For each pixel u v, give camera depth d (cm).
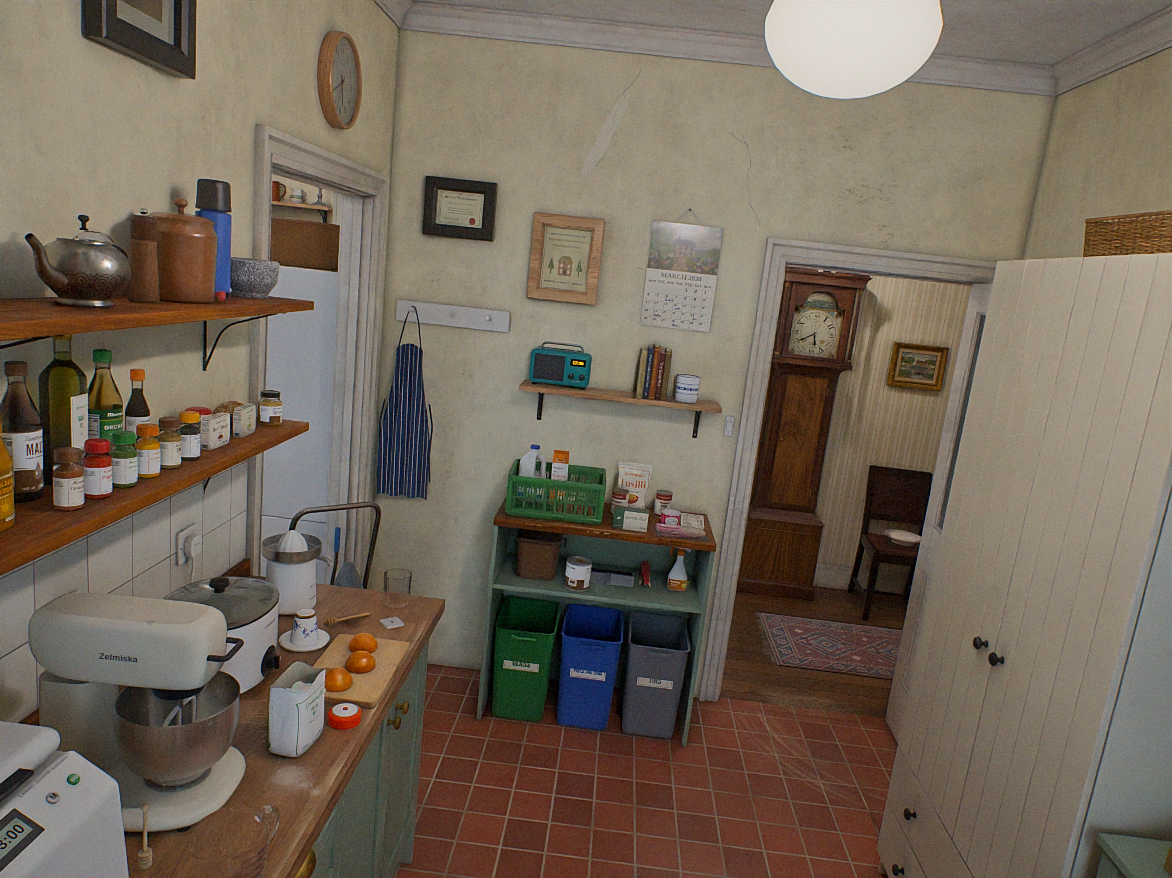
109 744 143.2
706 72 324.8
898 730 355.7
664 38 320.0
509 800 290.5
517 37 325.1
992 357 230.8
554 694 366.4
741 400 349.7
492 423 357.5
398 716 201.5
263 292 197.8
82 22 147.3
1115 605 163.8
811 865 274.4
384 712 180.4
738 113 327.2
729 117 327.6
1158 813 167.0
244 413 192.4
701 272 339.3
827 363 485.0
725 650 372.6
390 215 342.3
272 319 343.1
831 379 492.9
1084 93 298.8
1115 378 172.5
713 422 352.2
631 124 330.2
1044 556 191.9
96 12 146.4
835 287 479.1
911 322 506.9
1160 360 158.8
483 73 329.4
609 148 332.4
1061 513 186.9
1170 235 191.0
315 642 202.4
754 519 507.7
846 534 535.6
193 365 199.4
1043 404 200.3
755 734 351.8
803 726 362.7
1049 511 192.0
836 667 423.4
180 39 172.3
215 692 151.5
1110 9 250.2
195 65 177.4
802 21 123.6
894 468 519.3
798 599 514.3
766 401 517.9
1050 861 175.5
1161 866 155.5
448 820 276.6
